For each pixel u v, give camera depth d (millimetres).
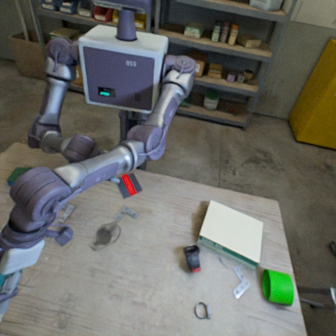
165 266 722
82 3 2336
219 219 811
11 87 2736
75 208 826
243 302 681
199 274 719
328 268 1626
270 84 2832
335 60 2244
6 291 410
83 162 478
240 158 2357
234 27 2199
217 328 628
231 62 2749
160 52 782
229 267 748
